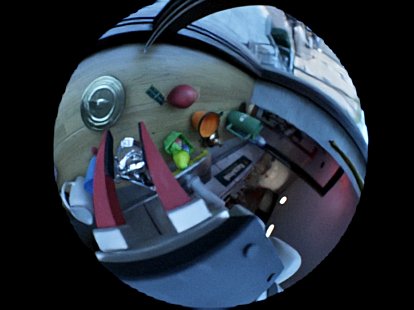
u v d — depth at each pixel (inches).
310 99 10.82
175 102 8.84
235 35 30.78
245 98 20.93
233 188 75.53
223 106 17.37
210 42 6.12
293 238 34.62
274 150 39.55
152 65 6.04
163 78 7.85
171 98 8.66
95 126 3.41
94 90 2.11
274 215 105.27
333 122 8.39
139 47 3.63
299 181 101.25
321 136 12.15
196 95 9.23
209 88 12.86
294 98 14.76
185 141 14.10
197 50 7.66
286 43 36.98
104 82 2.47
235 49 8.10
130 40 2.33
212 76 11.77
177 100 8.63
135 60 4.43
